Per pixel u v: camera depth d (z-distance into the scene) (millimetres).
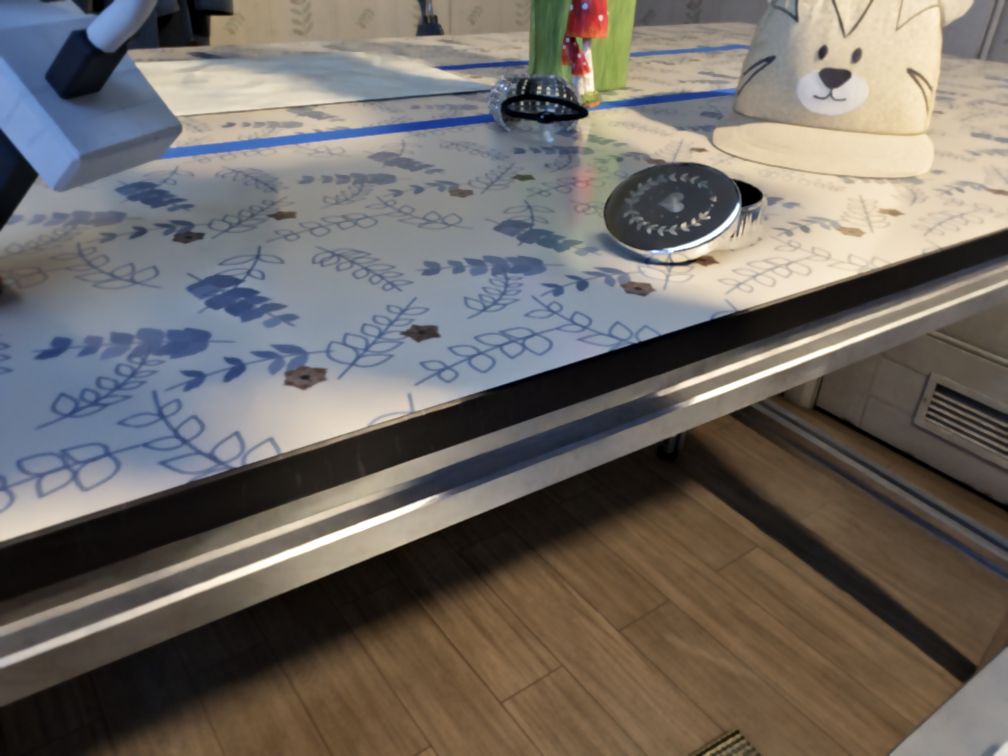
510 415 252
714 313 294
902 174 466
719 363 323
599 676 1085
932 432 1498
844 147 481
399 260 327
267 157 453
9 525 181
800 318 323
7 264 308
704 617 1185
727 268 333
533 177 438
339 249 335
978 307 442
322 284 303
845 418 1649
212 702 1028
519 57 810
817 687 1083
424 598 1197
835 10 482
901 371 1518
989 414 1410
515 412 252
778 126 504
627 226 341
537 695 1055
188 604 226
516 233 360
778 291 314
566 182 432
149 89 205
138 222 354
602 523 1361
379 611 1171
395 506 260
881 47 474
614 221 345
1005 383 1366
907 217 402
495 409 247
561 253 341
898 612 1208
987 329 1378
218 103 565
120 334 262
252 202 384
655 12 1758
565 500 1411
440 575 1240
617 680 1081
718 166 473
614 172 453
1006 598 1242
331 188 408
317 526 250
